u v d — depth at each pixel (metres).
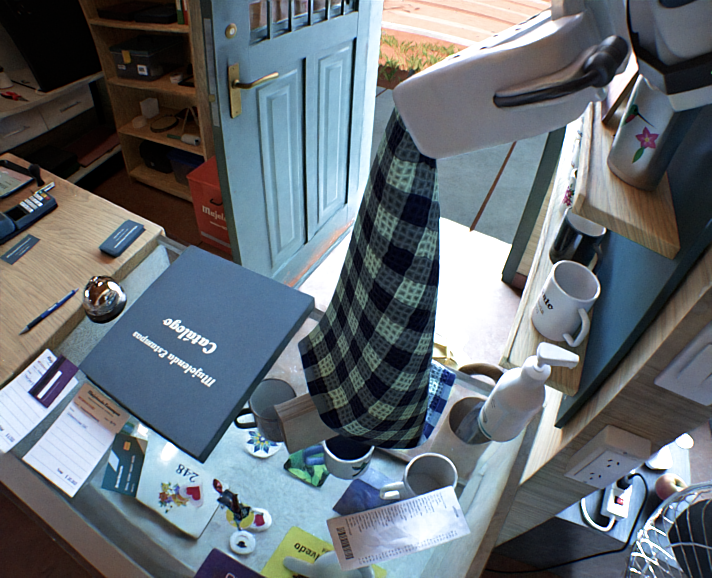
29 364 0.576
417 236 0.329
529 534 0.959
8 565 1.094
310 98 1.433
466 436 1.037
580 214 0.406
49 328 0.616
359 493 0.858
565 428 0.598
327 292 1.981
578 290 0.632
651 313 0.407
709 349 0.326
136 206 2.345
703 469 1.414
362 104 1.784
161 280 0.675
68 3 1.747
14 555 1.109
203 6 0.865
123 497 0.786
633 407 0.440
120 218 0.815
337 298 0.466
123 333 0.599
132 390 0.537
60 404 0.664
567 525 0.833
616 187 0.425
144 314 0.626
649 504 0.830
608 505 0.804
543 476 0.635
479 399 1.160
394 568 0.745
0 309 0.632
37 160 2.160
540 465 0.631
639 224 0.382
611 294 0.590
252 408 0.709
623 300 0.515
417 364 0.408
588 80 0.117
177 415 0.521
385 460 0.916
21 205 0.795
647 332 0.422
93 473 0.800
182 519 0.768
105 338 0.589
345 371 0.458
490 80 0.141
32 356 0.578
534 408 0.479
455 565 0.510
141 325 0.612
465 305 1.974
